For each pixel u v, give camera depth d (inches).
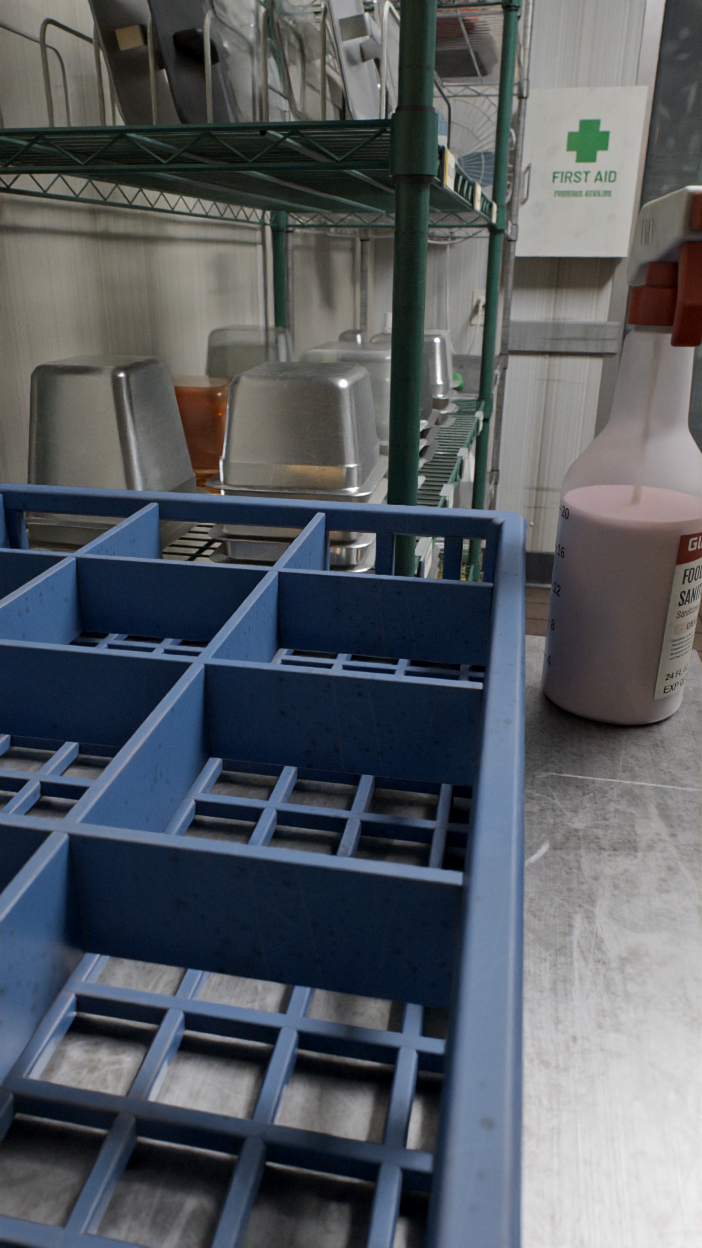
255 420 30.78
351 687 13.62
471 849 9.50
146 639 24.08
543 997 12.47
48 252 39.97
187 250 55.50
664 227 16.33
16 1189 9.86
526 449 122.72
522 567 18.19
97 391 32.16
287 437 30.75
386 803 16.90
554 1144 10.40
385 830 15.48
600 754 18.62
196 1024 11.56
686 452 17.94
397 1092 10.44
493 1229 5.68
